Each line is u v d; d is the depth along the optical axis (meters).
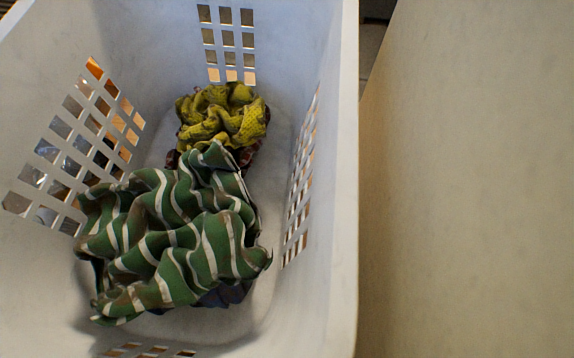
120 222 0.340
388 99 0.341
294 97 0.523
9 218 0.303
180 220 0.360
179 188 0.358
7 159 0.299
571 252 0.100
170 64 0.521
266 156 0.526
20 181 0.312
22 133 0.312
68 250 0.372
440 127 0.204
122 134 0.457
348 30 0.309
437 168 0.201
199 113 0.453
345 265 0.198
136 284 0.304
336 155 0.238
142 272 0.327
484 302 0.137
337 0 0.358
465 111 0.175
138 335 0.391
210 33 2.040
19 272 0.314
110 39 0.425
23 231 0.317
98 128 0.477
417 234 0.218
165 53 0.504
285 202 0.482
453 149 0.183
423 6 0.269
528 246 0.117
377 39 2.041
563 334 0.099
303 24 0.436
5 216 0.300
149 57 0.492
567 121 0.108
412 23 0.293
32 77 0.320
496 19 0.159
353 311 0.185
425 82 0.241
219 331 0.398
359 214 0.408
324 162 0.273
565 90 0.111
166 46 0.497
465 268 0.155
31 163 0.322
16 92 0.305
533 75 0.127
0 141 0.293
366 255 0.345
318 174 0.287
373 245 0.323
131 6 0.436
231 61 1.918
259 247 0.343
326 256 0.212
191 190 0.370
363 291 0.337
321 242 0.232
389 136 0.319
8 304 0.296
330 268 0.198
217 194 0.363
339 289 0.191
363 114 0.472
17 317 0.296
